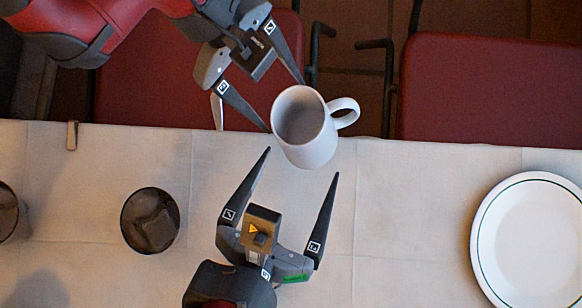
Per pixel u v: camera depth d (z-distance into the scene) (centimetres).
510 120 210.2
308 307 177.2
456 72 211.2
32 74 242.6
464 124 210.1
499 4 260.0
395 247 178.3
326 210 153.9
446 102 210.6
